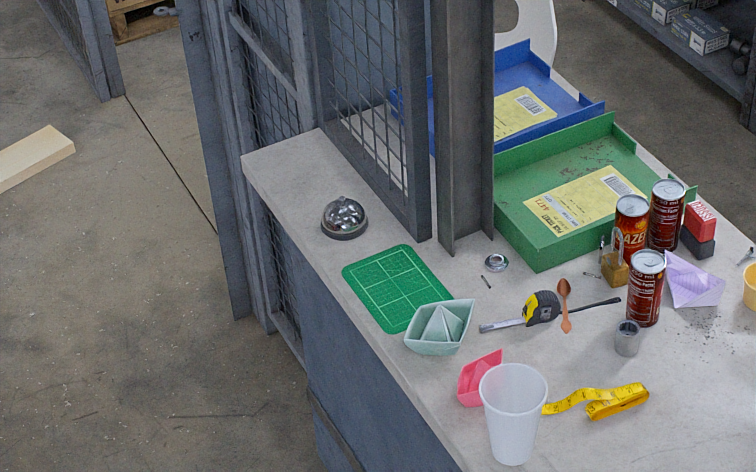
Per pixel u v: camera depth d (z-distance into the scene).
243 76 2.842
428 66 2.514
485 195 2.133
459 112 2.011
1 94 4.378
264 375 3.352
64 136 4.112
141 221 3.840
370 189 2.300
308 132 2.435
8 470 3.165
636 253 1.961
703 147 3.953
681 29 4.194
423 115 2.014
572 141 2.336
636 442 1.844
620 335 1.944
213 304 3.560
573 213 2.214
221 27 2.811
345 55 2.226
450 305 2.017
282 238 3.181
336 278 2.133
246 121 2.954
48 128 4.149
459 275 2.122
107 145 4.130
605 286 2.084
